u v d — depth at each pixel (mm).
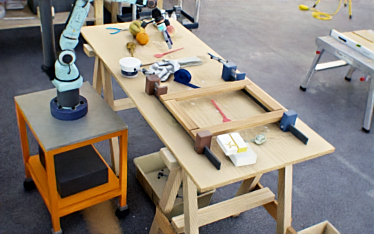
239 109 1892
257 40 4535
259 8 5421
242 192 2234
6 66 3566
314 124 3252
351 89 3790
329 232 1819
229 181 1496
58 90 1937
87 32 2442
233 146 1561
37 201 2338
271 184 2632
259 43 4472
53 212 1986
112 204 2370
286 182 1903
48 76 1914
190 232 1714
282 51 4352
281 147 1683
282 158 1624
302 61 4193
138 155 2748
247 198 2011
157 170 2635
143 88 1969
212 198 2482
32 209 2287
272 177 2688
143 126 3023
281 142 1711
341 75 4010
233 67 2070
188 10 5117
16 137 2788
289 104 3469
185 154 1590
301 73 3967
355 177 2764
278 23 5027
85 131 1914
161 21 1886
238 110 1884
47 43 1894
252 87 1951
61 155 2180
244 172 1535
